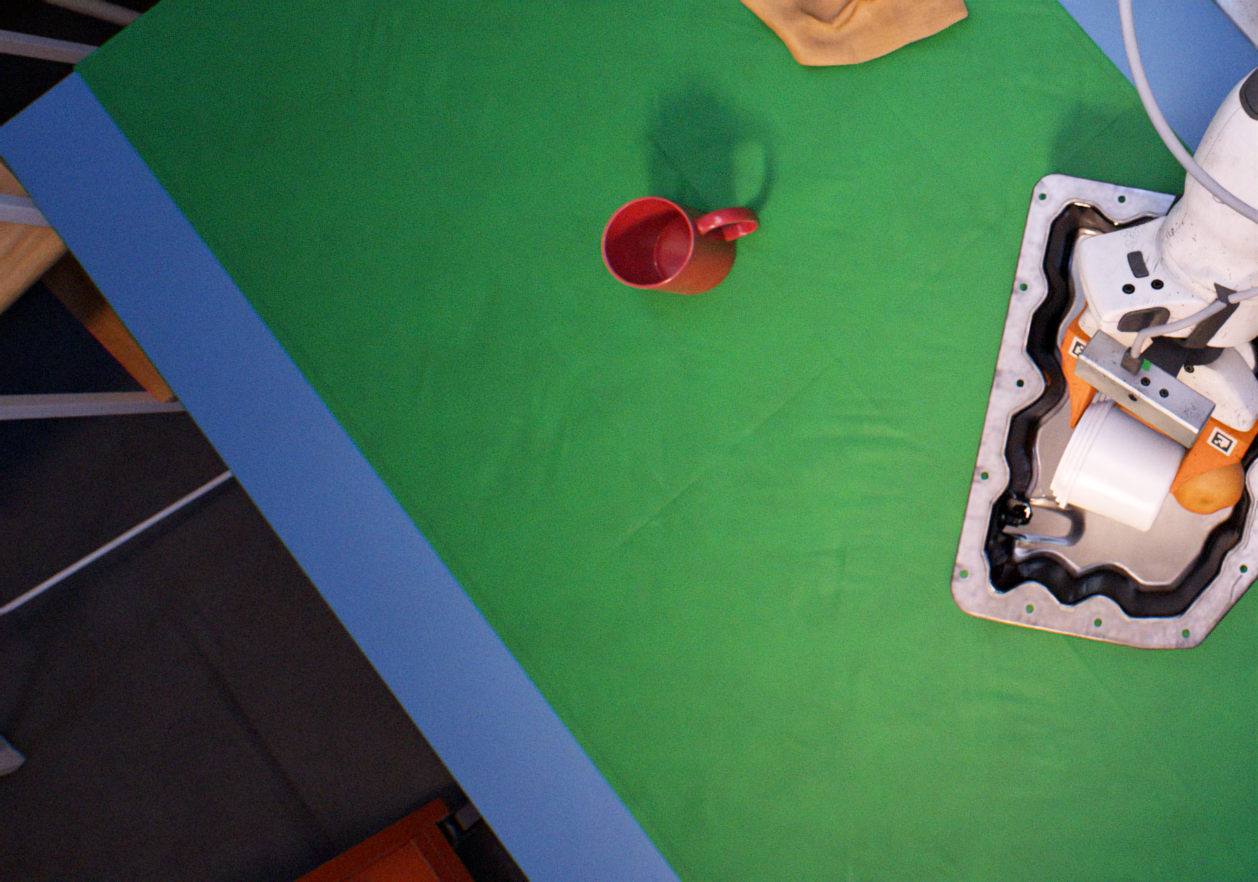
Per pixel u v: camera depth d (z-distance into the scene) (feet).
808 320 3.606
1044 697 3.433
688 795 3.384
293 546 3.492
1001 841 3.369
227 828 5.824
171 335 3.590
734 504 3.516
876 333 3.601
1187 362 2.494
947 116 3.712
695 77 3.728
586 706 3.422
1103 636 3.254
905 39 3.665
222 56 3.730
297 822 5.831
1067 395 3.561
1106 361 2.369
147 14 3.751
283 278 3.617
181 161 3.675
